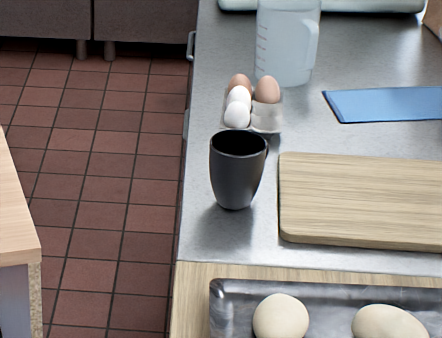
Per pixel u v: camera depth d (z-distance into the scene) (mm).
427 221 1600
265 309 1386
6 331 1914
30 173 3482
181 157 3564
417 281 1506
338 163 1742
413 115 1907
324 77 2045
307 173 1716
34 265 1496
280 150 1813
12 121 3777
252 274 1521
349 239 1568
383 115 1907
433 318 1431
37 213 3284
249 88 1905
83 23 4015
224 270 1529
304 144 1830
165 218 3259
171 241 3157
